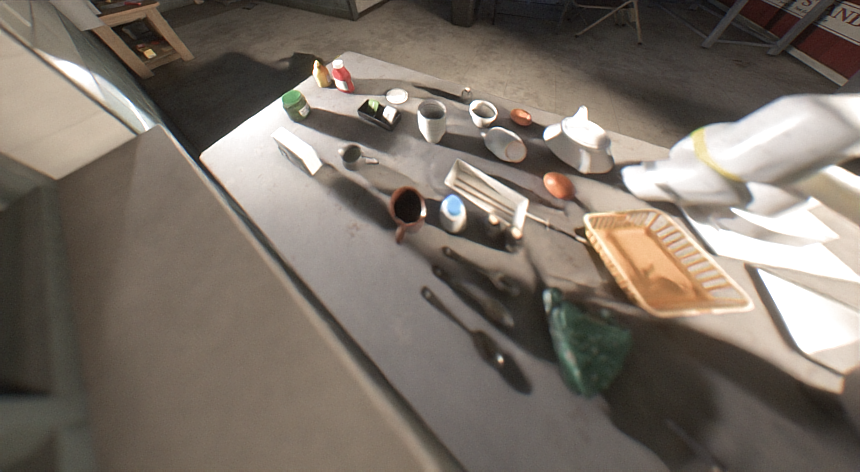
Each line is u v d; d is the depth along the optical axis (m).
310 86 1.052
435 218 0.558
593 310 0.404
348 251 0.514
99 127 0.460
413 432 0.375
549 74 1.840
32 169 0.398
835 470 0.287
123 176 0.424
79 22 1.416
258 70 2.221
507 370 0.367
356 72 1.121
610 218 0.493
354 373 0.220
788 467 0.290
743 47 1.958
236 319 0.257
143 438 0.200
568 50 2.119
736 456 0.298
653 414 0.327
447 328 0.408
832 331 0.374
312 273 0.487
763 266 0.446
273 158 0.737
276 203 0.616
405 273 0.476
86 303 0.278
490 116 0.792
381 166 0.685
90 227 0.352
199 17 3.784
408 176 0.653
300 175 0.680
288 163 0.717
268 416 0.204
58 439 0.185
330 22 3.159
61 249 0.322
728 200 0.371
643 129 1.341
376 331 0.411
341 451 0.188
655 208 0.542
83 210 0.375
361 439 0.192
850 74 1.452
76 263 0.313
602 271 0.456
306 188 0.645
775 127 0.338
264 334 0.246
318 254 0.514
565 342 0.371
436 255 0.497
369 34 2.734
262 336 0.245
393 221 0.559
